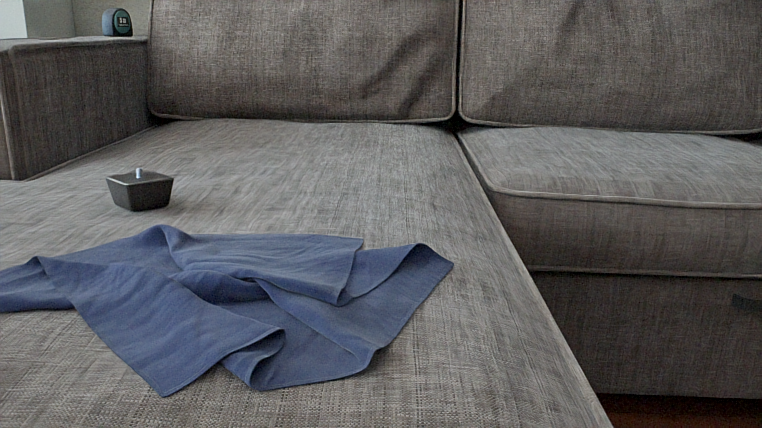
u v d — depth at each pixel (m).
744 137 1.717
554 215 1.057
